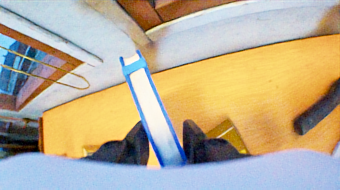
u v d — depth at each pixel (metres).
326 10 0.076
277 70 0.182
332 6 0.062
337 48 0.107
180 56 0.241
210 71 0.242
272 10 0.119
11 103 0.483
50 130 0.499
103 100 0.354
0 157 0.871
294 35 0.159
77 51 0.171
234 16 0.142
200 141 0.062
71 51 0.168
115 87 0.342
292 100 0.161
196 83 0.250
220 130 0.209
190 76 0.258
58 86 0.280
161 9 0.127
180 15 0.137
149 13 0.131
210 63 0.245
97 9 0.111
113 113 0.328
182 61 0.260
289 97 0.165
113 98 0.337
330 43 0.119
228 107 0.215
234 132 0.198
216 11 0.127
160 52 0.222
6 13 0.069
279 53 0.183
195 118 0.238
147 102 0.087
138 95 0.089
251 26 0.157
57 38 0.138
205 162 0.054
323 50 0.130
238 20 0.148
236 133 0.196
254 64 0.205
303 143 0.136
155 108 0.086
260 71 0.198
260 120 0.185
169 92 0.271
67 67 0.213
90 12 0.121
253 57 0.208
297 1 0.083
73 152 0.383
